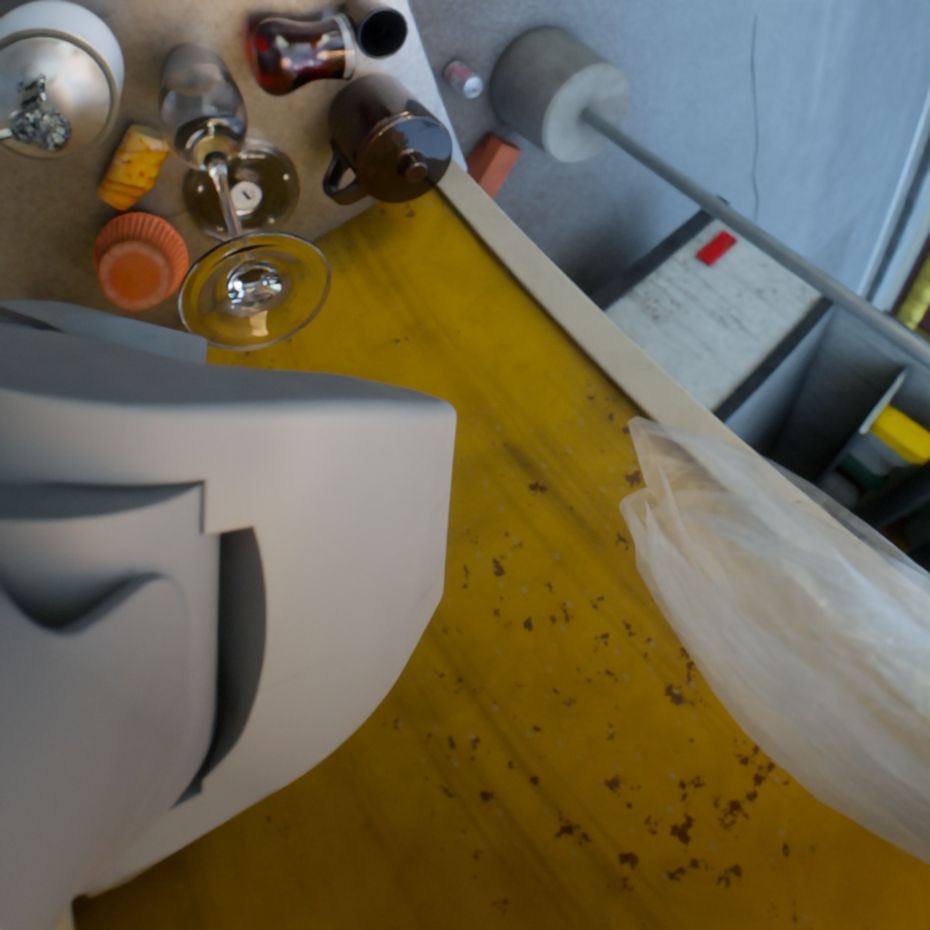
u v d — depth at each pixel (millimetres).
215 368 89
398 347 419
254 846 152
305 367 404
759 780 186
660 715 219
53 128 220
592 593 276
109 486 54
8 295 309
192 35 359
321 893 140
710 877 151
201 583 60
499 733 213
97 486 53
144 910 118
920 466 2003
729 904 140
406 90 477
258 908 130
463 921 137
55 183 318
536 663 244
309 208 491
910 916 124
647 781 191
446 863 158
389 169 432
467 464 345
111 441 55
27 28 229
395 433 103
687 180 1377
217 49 377
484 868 157
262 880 140
